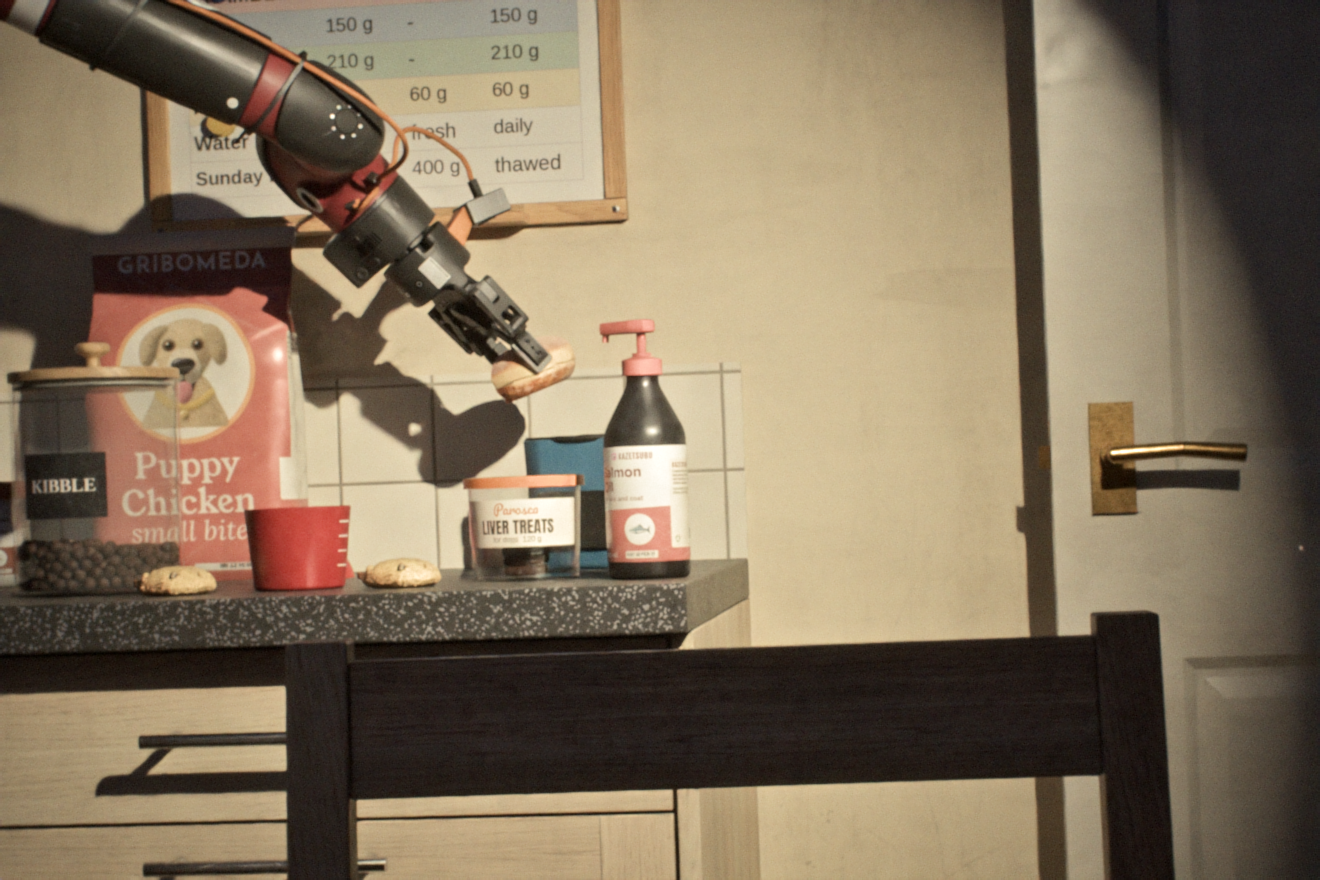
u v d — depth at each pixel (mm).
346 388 2790
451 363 2785
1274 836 2548
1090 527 2563
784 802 2740
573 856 2180
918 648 1276
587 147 2761
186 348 2661
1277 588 2549
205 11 2317
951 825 2721
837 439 2739
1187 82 2567
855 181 2740
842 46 2743
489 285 2514
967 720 1270
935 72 2732
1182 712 2554
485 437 2773
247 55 2337
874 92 2738
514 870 2185
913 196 2733
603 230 2768
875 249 2736
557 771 1276
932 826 2723
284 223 2755
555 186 2764
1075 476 2565
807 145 2746
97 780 2225
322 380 2793
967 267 2726
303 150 2377
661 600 2133
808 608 2740
